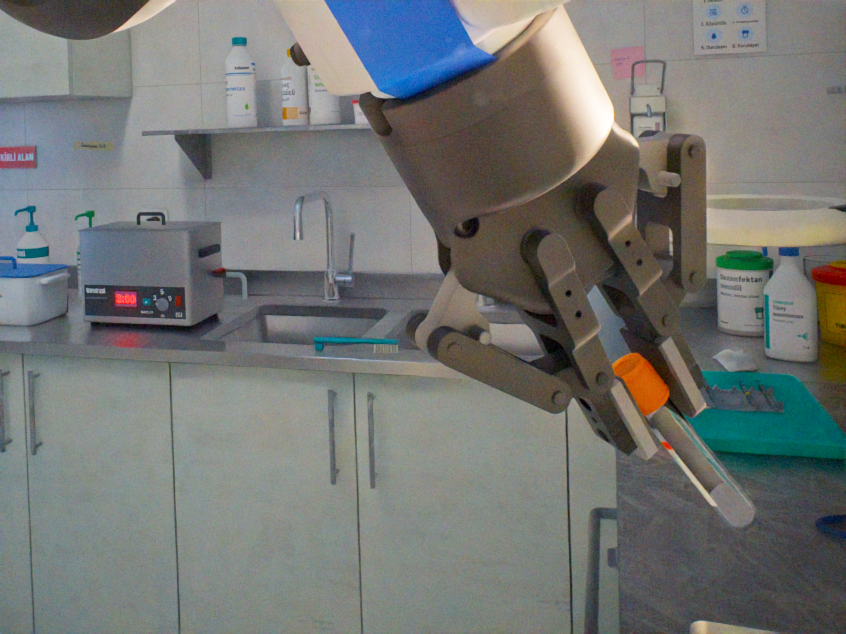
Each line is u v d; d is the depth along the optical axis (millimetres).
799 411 1377
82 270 2140
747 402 1420
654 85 2156
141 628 1978
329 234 2345
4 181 2743
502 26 250
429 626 1777
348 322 2286
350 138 2400
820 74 2052
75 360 2008
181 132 2286
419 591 1781
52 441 2034
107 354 1948
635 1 2169
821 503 1060
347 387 1813
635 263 312
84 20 289
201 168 2494
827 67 2047
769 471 1158
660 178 325
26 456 2058
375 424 1798
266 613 1884
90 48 2388
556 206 305
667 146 327
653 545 971
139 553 1974
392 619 1800
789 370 1600
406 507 1783
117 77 2516
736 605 848
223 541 1910
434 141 274
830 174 2052
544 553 1703
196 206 2547
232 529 1902
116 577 1993
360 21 254
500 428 1721
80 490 2015
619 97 2187
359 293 2386
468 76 263
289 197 2459
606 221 302
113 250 2112
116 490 1986
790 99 2072
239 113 2312
